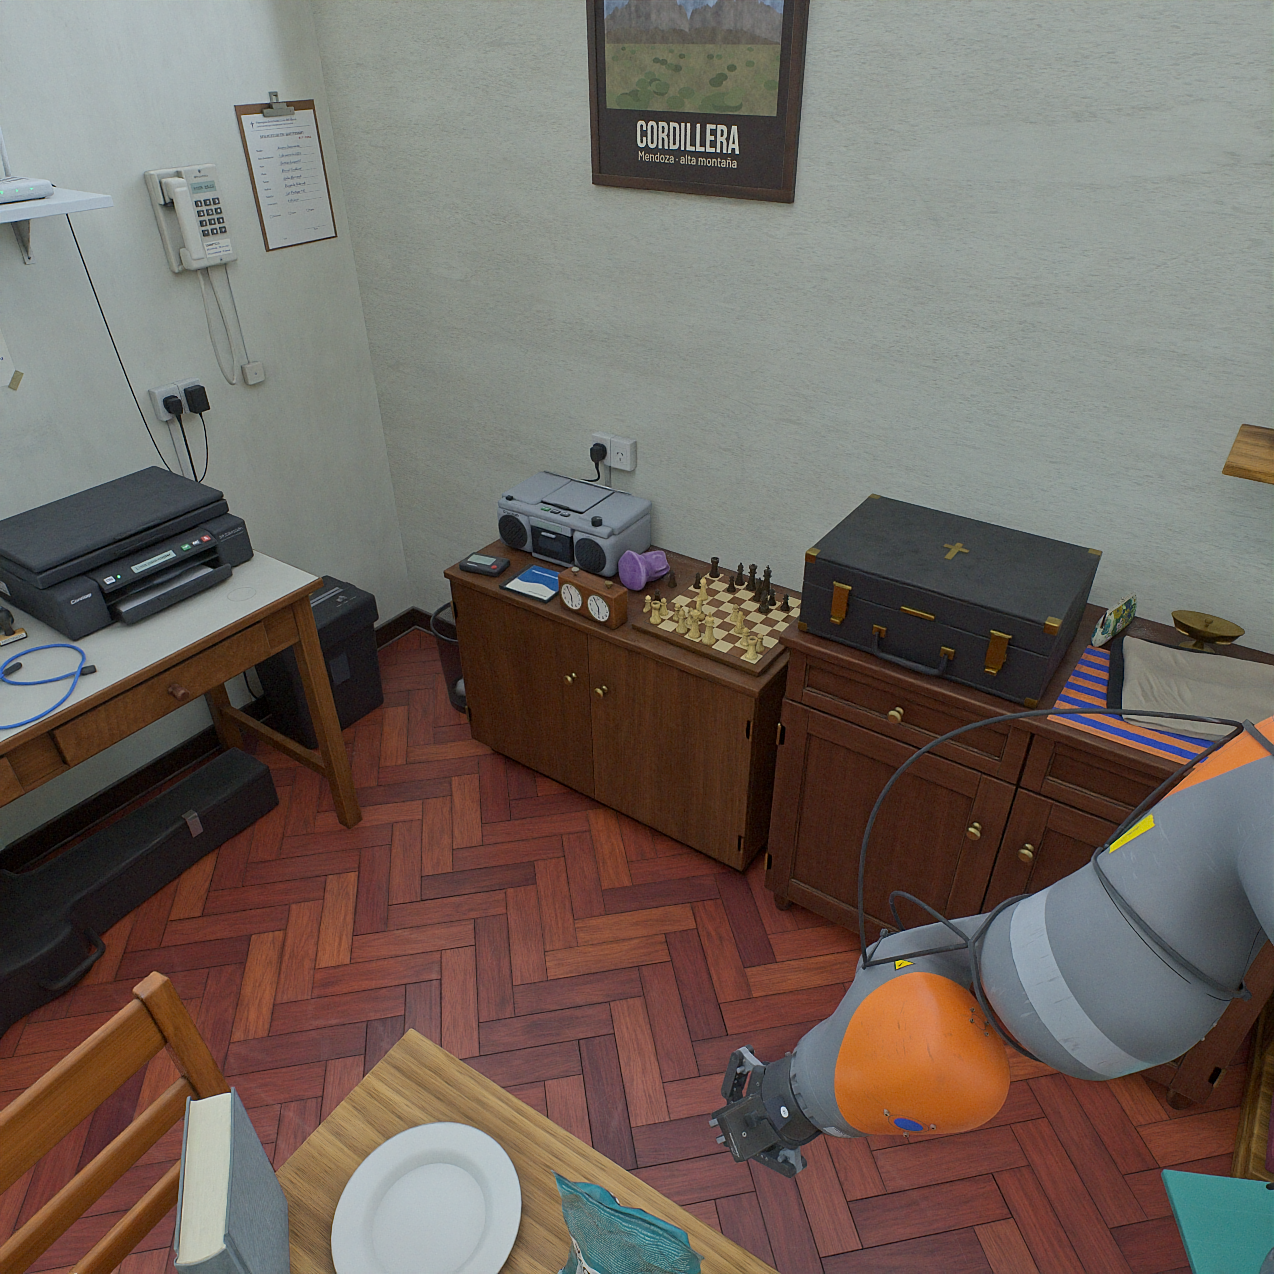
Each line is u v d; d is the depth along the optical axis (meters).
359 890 2.267
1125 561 1.764
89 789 2.428
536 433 2.496
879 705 1.718
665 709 2.101
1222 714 1.509
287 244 2.401
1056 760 1.558
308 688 2.193
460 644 2.448
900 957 0.787
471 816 2.476
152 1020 1.032
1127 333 1.585
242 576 2.067
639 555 2.202
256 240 2.333
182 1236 0.741
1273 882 0.540
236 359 2.352
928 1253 1.592
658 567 2.239
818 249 1.824
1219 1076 1.651
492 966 2.082
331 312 2.579
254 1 2.147
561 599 2.163
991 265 1.658
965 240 1.663
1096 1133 1.761
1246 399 1.531
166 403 2.232
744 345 2.015
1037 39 1.467
